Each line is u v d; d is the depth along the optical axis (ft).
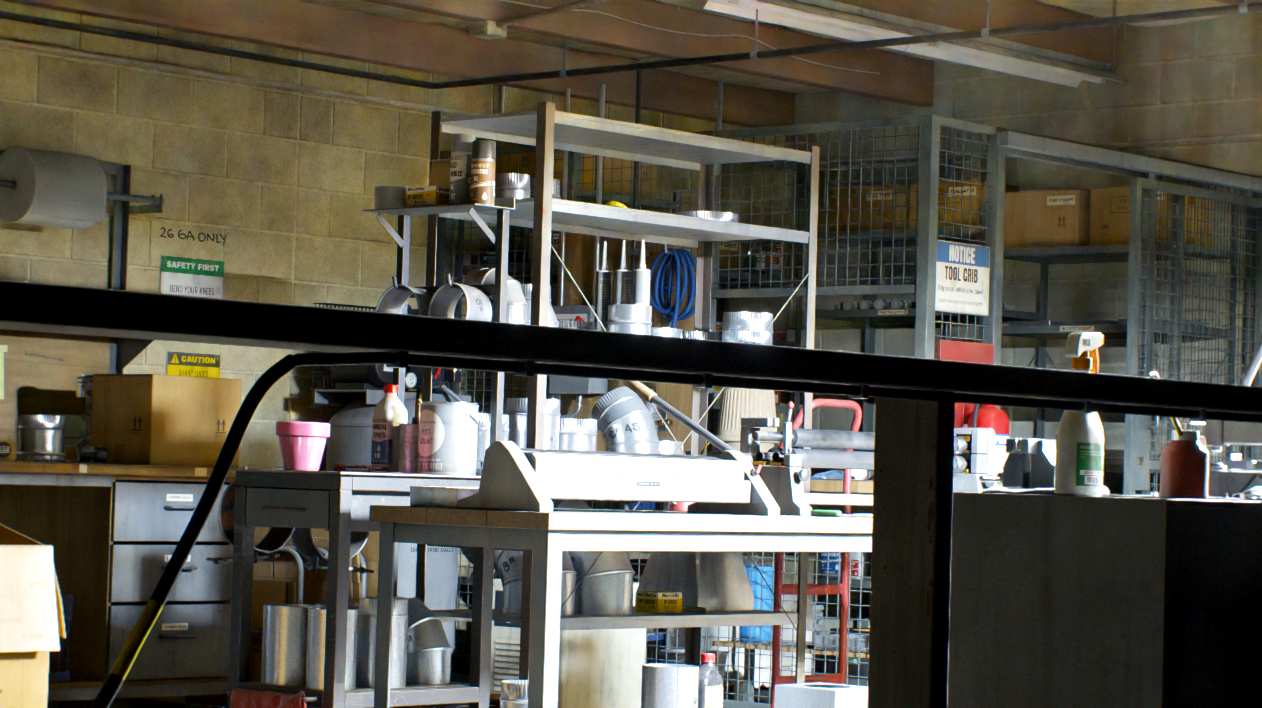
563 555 26.845
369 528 24.801
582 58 40.886
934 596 12.444
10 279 33.768
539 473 23.188
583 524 22.868
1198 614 15.507
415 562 35.659
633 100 41.298
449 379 36.718
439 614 26.745
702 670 26.319
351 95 37.554
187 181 35.716
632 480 23.924
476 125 27.231
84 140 34.561
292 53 36.964
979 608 15.962
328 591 24.419
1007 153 34.572
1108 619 15.407
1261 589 15.912
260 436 36.539
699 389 29.903
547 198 26.152
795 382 11.690
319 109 37.293
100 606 31.735
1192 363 39.487
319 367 37.269
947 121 33.716
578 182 37.262
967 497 16.053
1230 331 38.899
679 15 38.489
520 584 26.675
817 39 40.632
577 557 27.309
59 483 31.182
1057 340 40.957
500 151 38.129
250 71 36.449
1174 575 15.260
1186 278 37.613
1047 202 39.563
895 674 12.552
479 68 39.388
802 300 44.057
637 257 36.295
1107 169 36.148
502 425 25.800
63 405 34.165
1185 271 39.626
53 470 30.985
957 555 16.078
